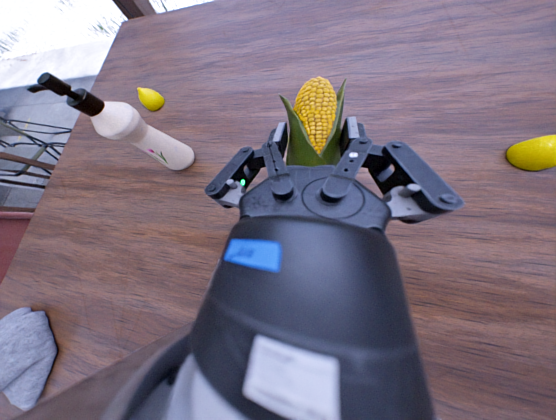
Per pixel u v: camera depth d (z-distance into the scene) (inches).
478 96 8.95
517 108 8.43
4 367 8.85
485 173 8.05
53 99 75.27
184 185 11.51
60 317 11.01
